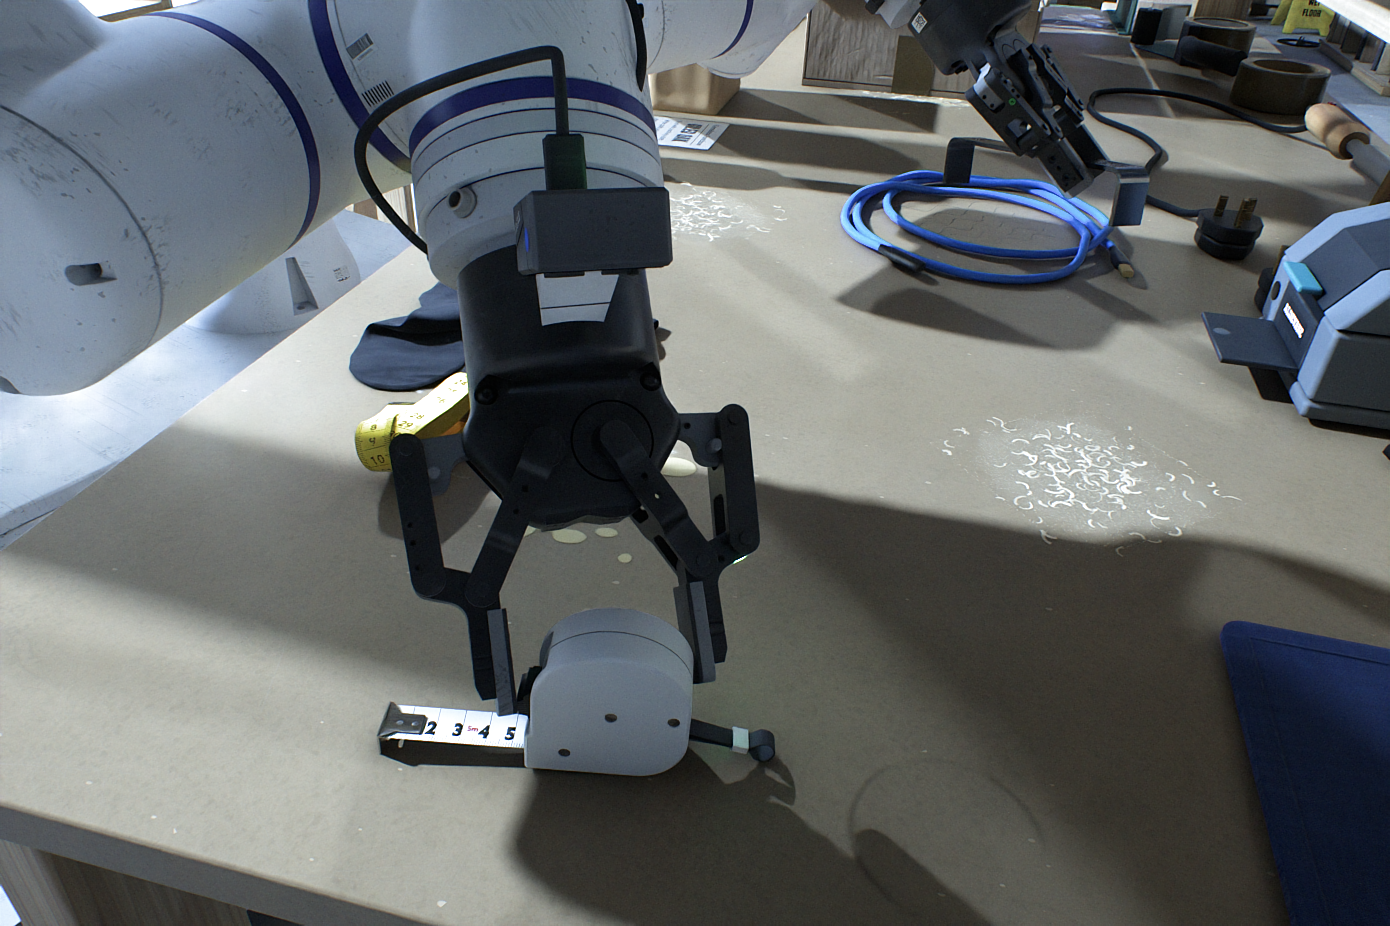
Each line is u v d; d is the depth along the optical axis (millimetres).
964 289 763
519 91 360
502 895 332
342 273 1094
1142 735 399
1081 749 392
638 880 338
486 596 357
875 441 577
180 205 321
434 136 370
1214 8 1784
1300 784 376
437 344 648
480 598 357
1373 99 5273
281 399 593
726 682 415
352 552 477
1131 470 560
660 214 295
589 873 340
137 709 393
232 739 382
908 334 695
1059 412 612
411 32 383
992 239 854
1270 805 368
